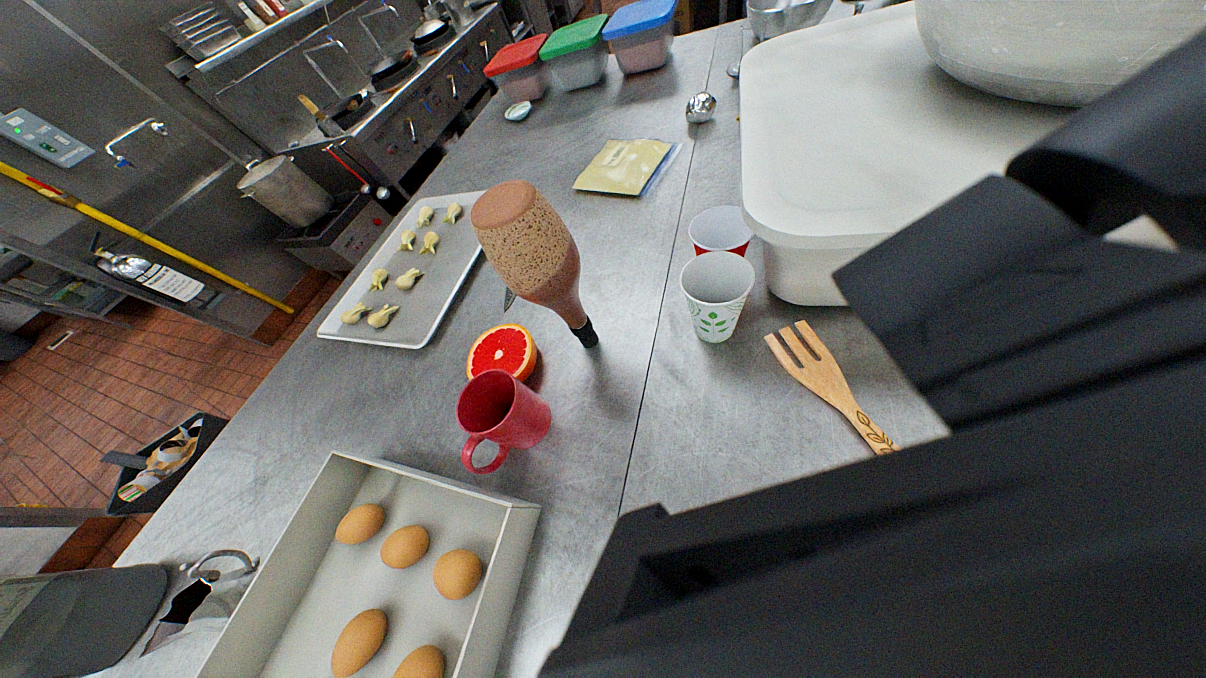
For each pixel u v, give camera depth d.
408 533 0.361
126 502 1.263
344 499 0.434
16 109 1.491
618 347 0.457
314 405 0.579
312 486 0.398
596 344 0.471
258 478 0.524
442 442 0.458
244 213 2.214
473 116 3.010
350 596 0.377
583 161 0.762
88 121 1.658
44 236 1.577
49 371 3.429
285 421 0.578
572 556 0.337
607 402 0.417
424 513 0.405
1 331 3.891
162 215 1.897
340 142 2.022
